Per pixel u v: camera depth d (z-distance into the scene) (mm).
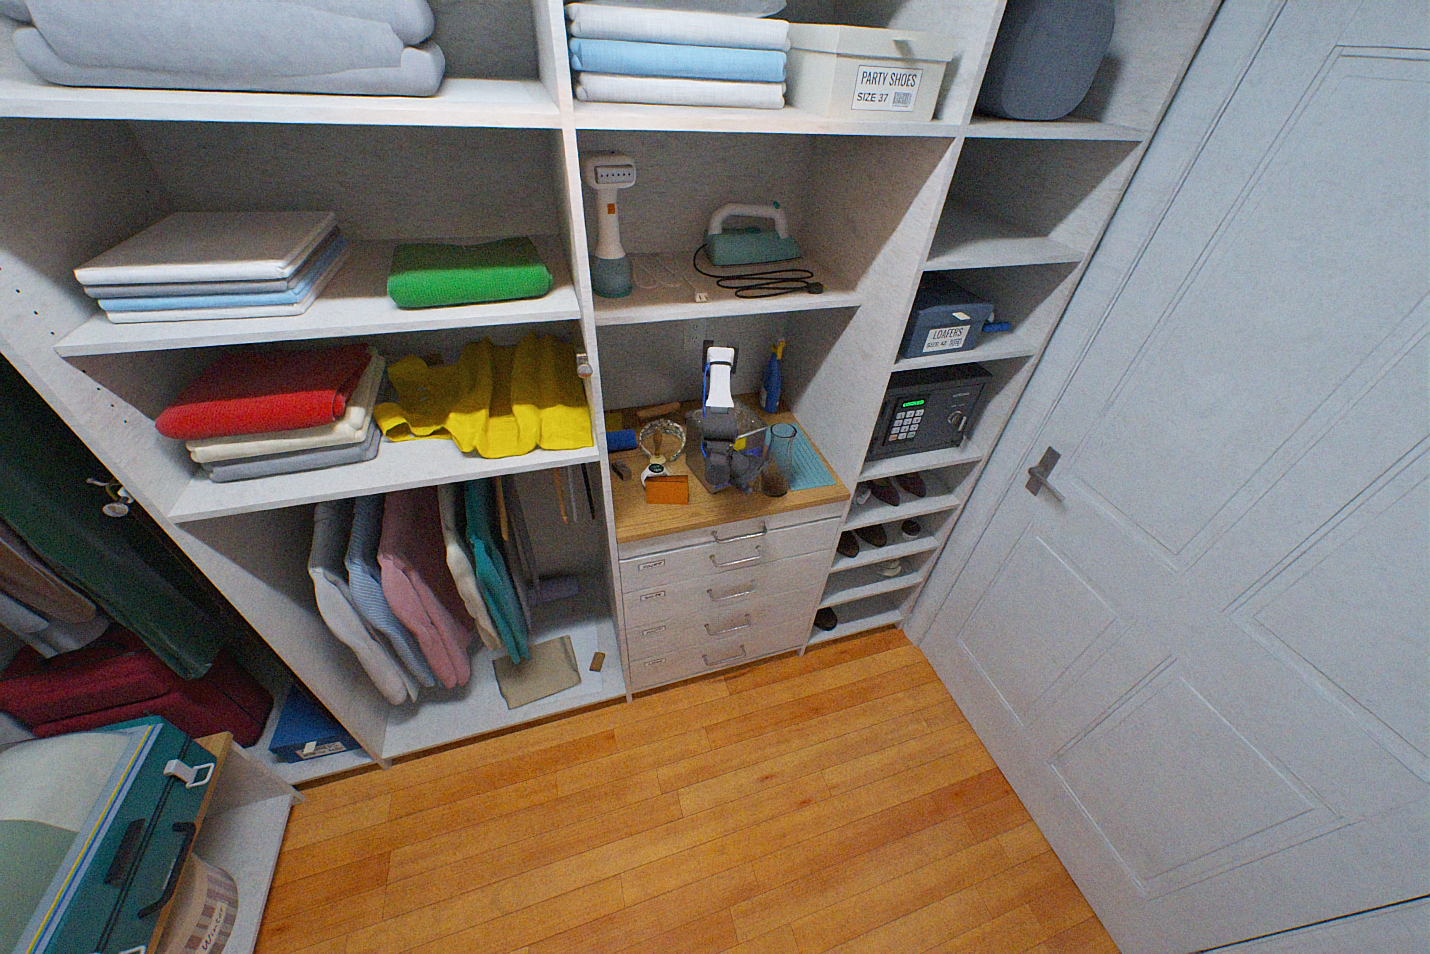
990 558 1671
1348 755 925
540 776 1687
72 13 603
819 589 1782
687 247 1462
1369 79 788
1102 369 1236
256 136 1056
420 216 1226
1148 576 1208
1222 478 1044
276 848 1437
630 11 793
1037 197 1289
